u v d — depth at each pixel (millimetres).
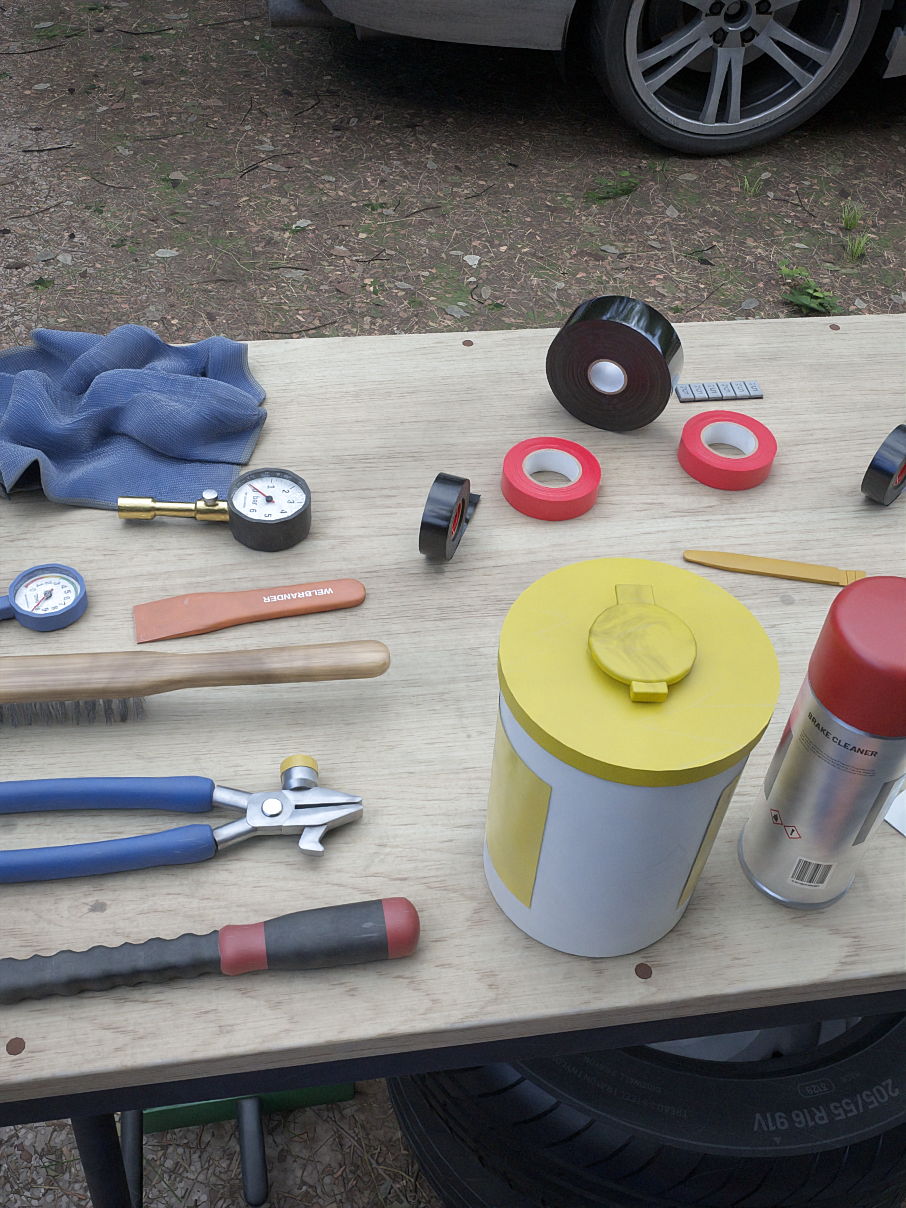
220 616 831
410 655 828
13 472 879
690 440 966
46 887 699
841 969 694
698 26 2809
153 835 702
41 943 676
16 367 988
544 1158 1069
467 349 1060
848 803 646
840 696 603
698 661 598
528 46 2822
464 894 711
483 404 1011
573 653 597
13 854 688
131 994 660
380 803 749
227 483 928
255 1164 1345
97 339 981
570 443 955
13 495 909
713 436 989
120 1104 674
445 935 693
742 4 2835
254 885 707
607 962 688
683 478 965
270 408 992
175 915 692
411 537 903
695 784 576
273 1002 662
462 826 742
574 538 913
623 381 974
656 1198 1049
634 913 654
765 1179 1023
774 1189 1025
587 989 677
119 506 882
